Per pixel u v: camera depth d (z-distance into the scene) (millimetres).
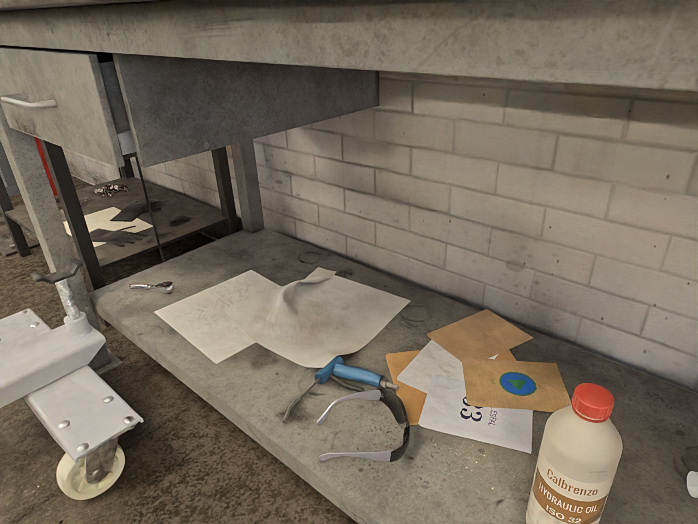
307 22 352
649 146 829
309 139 1381
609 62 236
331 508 907
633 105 821
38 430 1104
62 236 1112
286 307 1120
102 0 436
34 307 1570
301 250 1416
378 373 936
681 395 857
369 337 1035
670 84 223
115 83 653
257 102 801
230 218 1679
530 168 982
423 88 1076
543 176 971
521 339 1010
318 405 867
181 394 1191
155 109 677
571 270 1007
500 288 1141
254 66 777
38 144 2048
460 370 931
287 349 1008
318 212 1477
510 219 1056
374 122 1203
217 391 908
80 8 572
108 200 1876
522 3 252
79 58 625
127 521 899
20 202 2461
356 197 1344
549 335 1101
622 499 685
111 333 1428
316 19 345
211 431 1083
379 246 1357
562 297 1044
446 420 821
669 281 889
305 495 933
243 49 409
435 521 666
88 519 906
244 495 938
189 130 725
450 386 891
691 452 750
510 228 1064
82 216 1307
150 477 982
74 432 897
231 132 781
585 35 238
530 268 1069
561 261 1014
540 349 982
